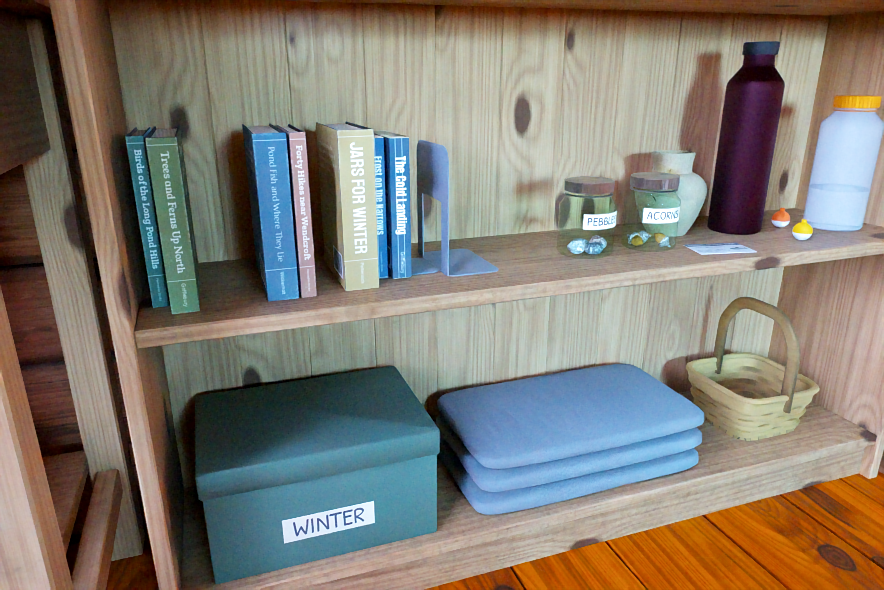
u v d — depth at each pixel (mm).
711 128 1126
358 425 866
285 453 803
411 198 986
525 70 981
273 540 824
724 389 1116
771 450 1099
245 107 868
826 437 1136
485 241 1013
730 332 1295
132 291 698
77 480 879
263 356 987
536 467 938
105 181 610
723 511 1087
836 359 1202
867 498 1117
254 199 768
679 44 1054
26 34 736
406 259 818
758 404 1076
